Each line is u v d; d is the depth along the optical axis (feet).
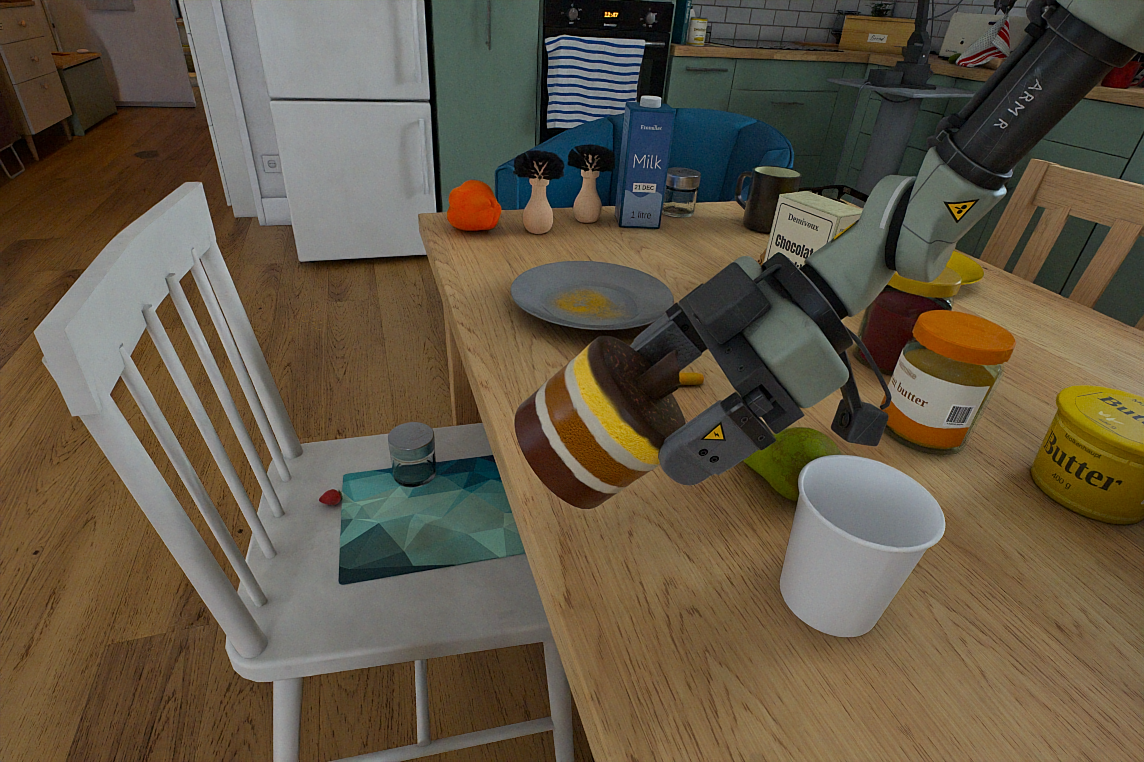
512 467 1.652
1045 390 2.156
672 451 1.138
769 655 1.217
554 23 8.149
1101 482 1.548
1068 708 1.158
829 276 1.127
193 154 13.831
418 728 2.830
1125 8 0.797
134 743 3.319
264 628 2.282
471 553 2.629
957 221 1.041
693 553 1.431
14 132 11.732
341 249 8.727
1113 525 1.591
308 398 6.111
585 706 1.141
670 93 9.122
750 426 1.116
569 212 3.591
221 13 8.593
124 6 16.673
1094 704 1.168
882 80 7.739
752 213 3.446
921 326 1.720
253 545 2.609
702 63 9.032
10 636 3.800
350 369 6.605
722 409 1.106
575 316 2.406
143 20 16.956
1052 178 3.716
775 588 1.358
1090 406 1.608
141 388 1.781
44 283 7.941
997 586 1.398
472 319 2.372
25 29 12.534
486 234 3.194
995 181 0.997
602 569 1.376
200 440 5.476
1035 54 0.903
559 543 1.434
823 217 2.154
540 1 8.041
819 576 1.203
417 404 6.127
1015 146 0.959
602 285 2.664
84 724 3.387
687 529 1.495
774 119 9.845
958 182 1.000
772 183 3.306
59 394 5.937
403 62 7.750
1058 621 1.325
